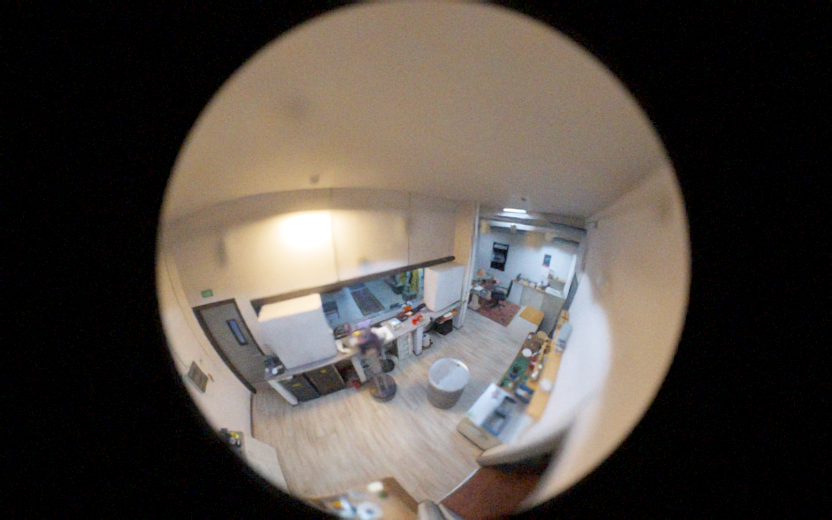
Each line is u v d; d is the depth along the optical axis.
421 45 0.103
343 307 4.729
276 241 1.369
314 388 1.672
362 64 0.143
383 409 1.808
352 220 2.012
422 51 0.122
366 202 2.068
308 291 1.789
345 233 1.996
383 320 2.849
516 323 3.376
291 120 0.239
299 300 1.650
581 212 1.603
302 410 1.318
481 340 3.560
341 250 2.020
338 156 0.127
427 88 0.264
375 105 0.335
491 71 0.158
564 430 0.258
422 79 0.225
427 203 2.799
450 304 3.557
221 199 0.579
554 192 1.139
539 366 1.423
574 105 0.139
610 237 0.749
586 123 0.172
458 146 0.683
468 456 0.976
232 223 0.389
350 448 0.984
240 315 1.065
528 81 0.147
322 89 0.190
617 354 0.258
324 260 1.884
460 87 0.247
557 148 0.416
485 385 2.278
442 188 0.235
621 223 0.515
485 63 0.136
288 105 0.186
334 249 1.947
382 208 1.017
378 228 2.315
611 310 0.503
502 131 0.450
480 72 0.172
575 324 1.273
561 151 0.424
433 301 3.168
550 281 4.417
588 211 1.359
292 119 0.237
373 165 0.156
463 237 3.378
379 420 1.590
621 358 0.212
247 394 0.860
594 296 0.935
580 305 1.361
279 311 1.333
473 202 2.982
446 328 3.571
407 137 0.606
